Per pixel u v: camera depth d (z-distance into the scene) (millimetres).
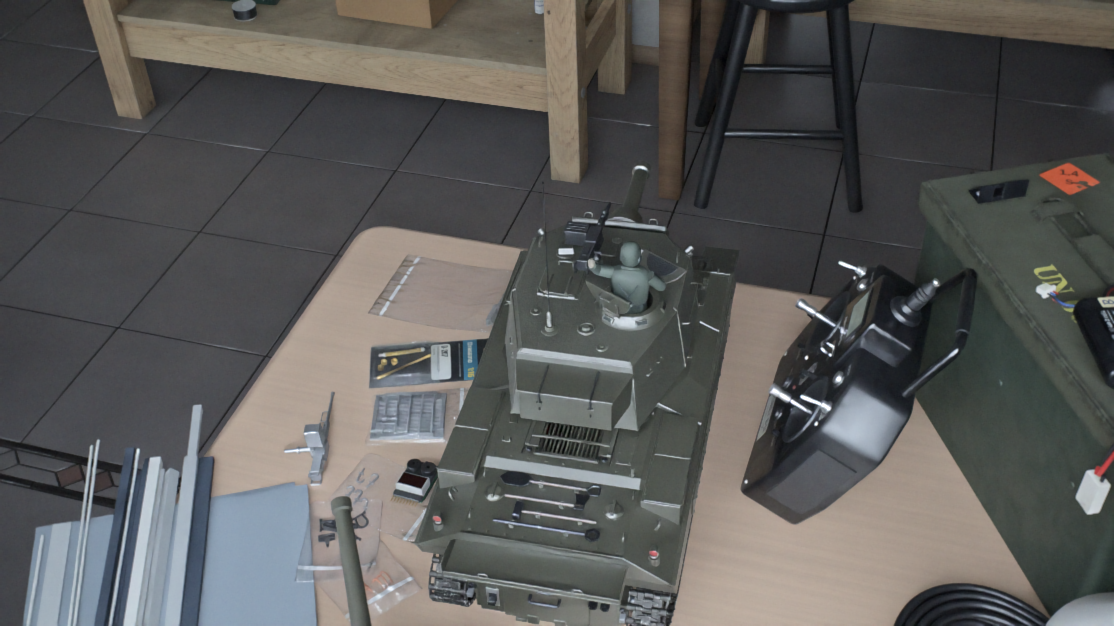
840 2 2259
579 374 829
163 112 2879
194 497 979
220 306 2344
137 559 929
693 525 952
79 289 2396
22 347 2274
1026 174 959
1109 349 781
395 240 1236
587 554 791
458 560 797
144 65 2831
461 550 803
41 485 2017
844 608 891
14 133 2831
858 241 2431
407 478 982
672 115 2419
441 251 1220
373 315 1151
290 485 994
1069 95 2809
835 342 929
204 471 999
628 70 2866
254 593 912
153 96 2884
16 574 1882
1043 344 817
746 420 1034
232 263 2442
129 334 2292
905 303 874
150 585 917
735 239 2448
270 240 2495
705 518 957
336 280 1192
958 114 2764
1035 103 2788
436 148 2728
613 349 837
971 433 952
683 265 903
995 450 917
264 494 985
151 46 2738
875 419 852
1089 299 816
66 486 2014
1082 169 962
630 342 842
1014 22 2687
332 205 2579
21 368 2231
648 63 2969
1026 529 890
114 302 2363
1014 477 895
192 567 924
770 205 2530
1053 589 865
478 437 863
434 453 1017
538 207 2550
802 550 931
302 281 2393
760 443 962
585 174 2634
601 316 858
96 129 2833
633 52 2962
